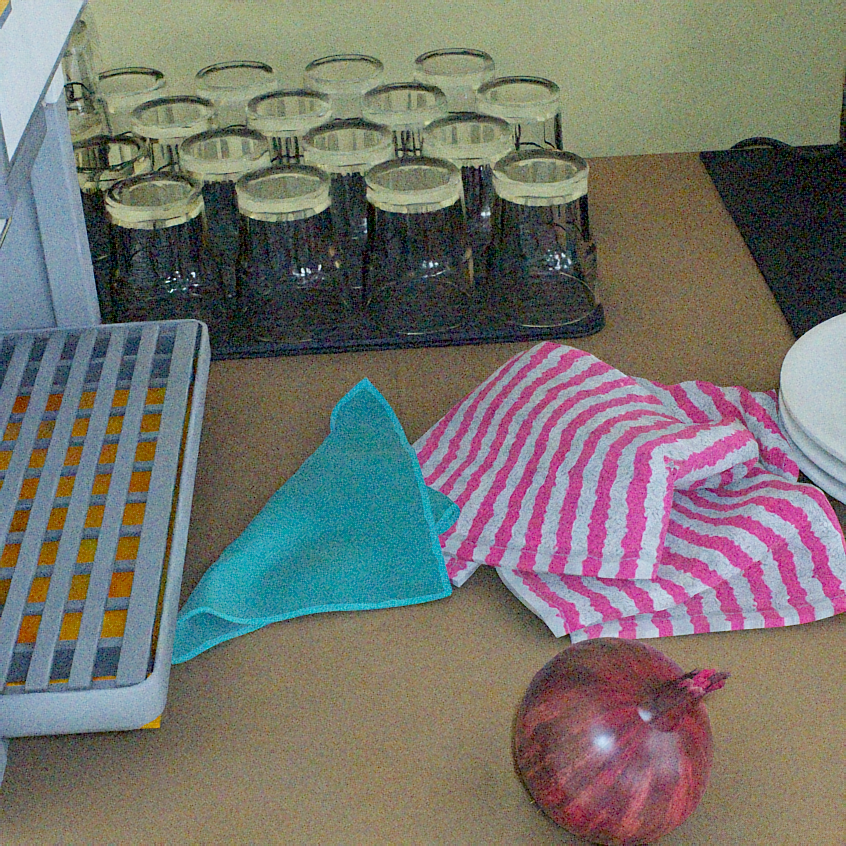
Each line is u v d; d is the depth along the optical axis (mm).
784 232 1044
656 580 709
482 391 828
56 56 561
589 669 572
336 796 625
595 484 716
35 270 864
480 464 778
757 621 697
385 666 691
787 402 781
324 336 938
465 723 658
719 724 651
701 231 1057
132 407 801
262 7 1143
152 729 662
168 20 1144
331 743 651
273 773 637
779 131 1214
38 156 827
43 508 726
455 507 750
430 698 672
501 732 652
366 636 709
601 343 931
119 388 828
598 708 561
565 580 718
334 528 766
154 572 681
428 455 810
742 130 1212
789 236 1038
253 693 679
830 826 600
